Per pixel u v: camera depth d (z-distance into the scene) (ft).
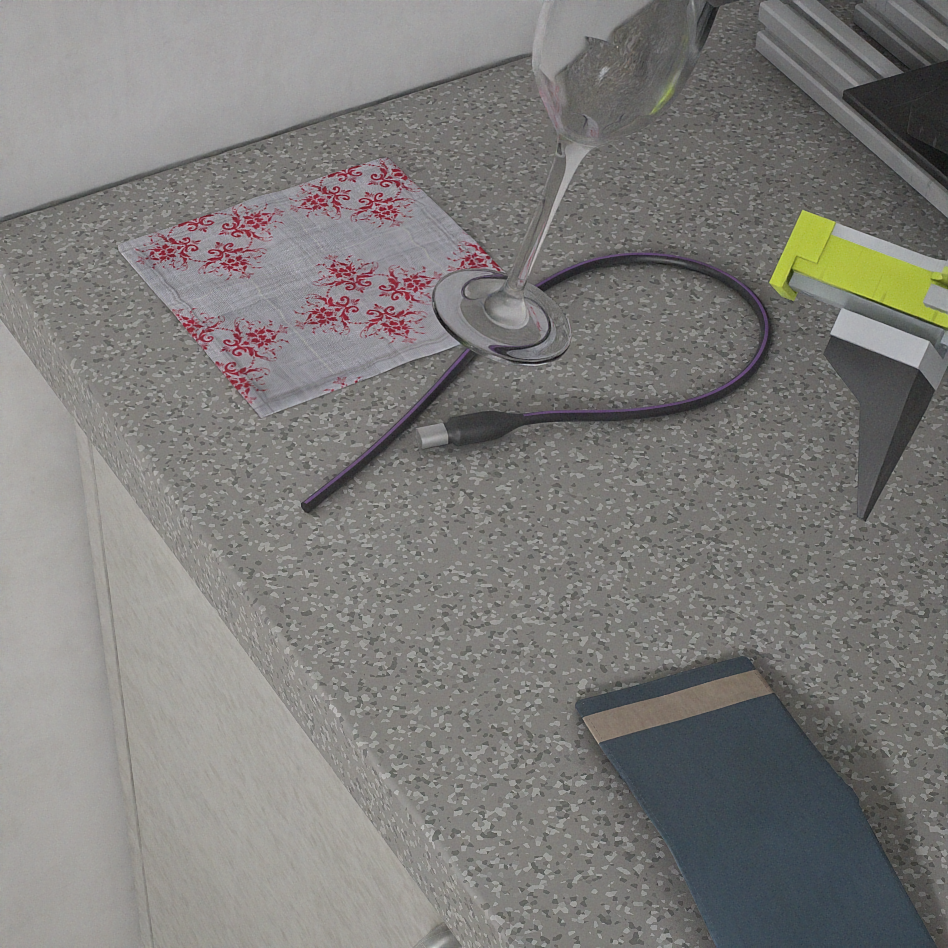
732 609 3.242
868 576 3.292
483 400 3.568
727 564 3.307
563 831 2.949
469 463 3.461
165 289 3.760
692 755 2.996
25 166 3.906
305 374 3.605
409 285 3.772
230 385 3.589
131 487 3.567
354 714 3.092
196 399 3.564
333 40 4.087
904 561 3.315
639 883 2.889
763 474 3.448
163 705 4.358
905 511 3.392
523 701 3.112
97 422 3.609
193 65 3.965
